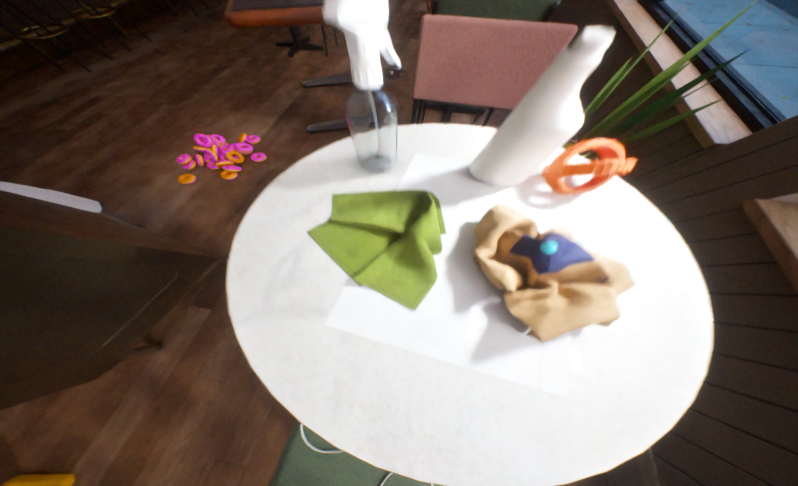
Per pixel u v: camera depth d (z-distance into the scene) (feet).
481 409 0.632
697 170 2.148
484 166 0.943
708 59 2.668
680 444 1.774
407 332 0.732
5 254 1.291
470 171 1.058
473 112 5.124
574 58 0.520
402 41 7.227
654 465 1.886
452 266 0.849
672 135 2.460
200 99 5.521
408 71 6.223
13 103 5.441
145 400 2.469
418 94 2.147
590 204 1.002
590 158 3.174
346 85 5.856
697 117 2.190
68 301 1.650
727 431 1.568
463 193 1.032
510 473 0.566
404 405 0.637
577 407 0.634
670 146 2.449
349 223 0.915
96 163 4.375
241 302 0.784
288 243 0.903
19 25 6.042
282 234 0.924
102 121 5.067
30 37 5.917
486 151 0.893
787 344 1.429
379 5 0.498
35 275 1.437
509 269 0.701
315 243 0.903
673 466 1.782
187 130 4.897
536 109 0.644
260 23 2.502
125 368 2.624
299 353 0.703
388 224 0.891
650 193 2.525
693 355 0.699
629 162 0.784
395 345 0.712
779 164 1.660
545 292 0.666
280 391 0.654
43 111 5.269
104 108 5.328
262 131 4.876
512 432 0.606
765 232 1.579
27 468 2.196
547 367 0.681
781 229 1.532
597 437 0.601
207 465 2.206
